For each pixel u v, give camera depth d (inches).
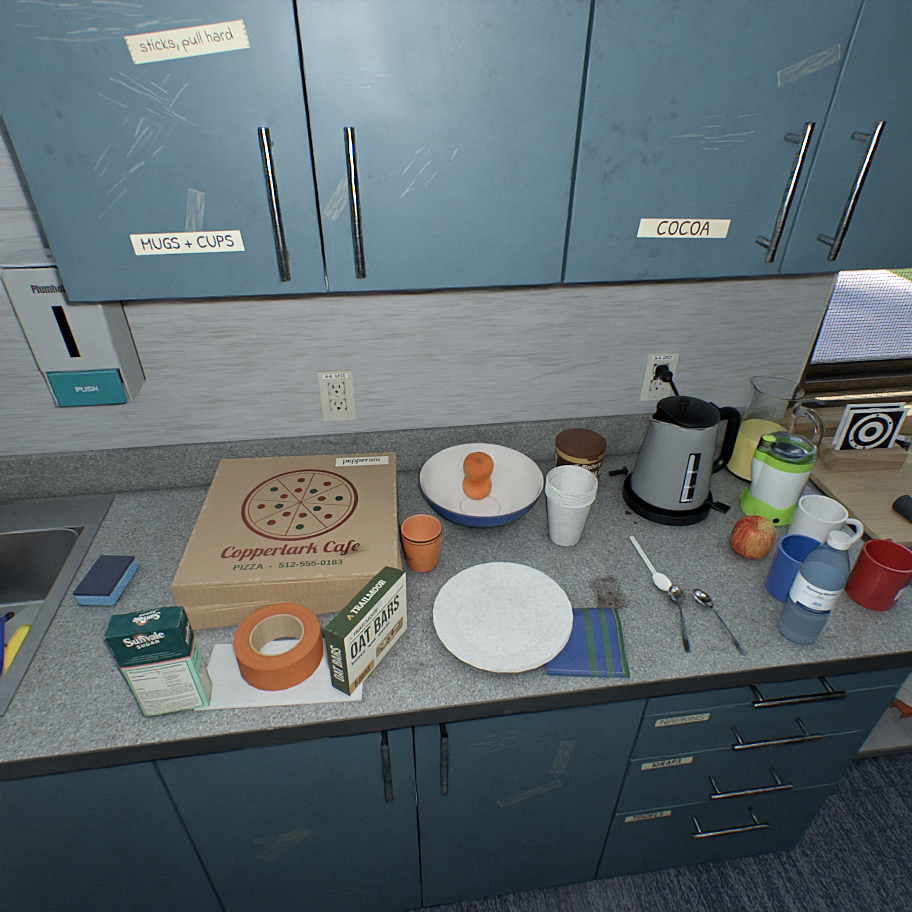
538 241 32.99
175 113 27.55
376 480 47.92
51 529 48.28
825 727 47.34
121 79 26.61
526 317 49.46
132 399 44.49
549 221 32.48
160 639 32.19
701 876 61.31
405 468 55.02
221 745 34.94
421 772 42.96
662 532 48.72
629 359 52.97
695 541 47.90
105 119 27.32
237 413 50.60
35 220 40.79
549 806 48.26
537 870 54.38
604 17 27.81
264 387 49.65
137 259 30.70
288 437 52.21
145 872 45.08
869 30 29.66
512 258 33.30
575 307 49.57
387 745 37.67
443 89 28.47
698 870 61.74
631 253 34.09
